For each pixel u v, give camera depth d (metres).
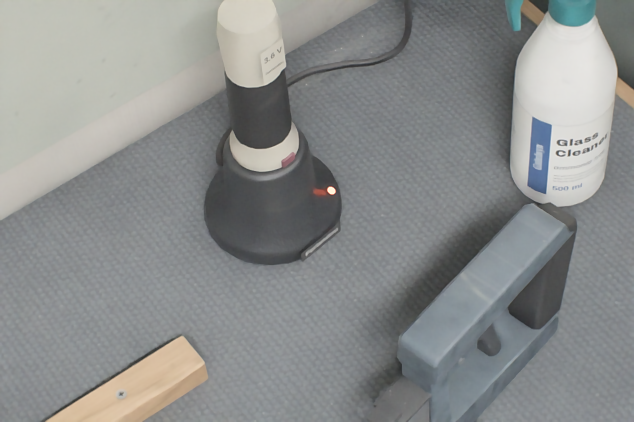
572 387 1.072
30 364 1.109
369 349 1.100
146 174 1.208
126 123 1.217
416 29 1.285
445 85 1.246
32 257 1.166
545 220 0.999
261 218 1.132
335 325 1.114
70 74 1.115
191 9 1.151
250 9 1.008
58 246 1.171
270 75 1.033
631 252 1.137
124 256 1.162
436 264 1.141
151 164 1.214
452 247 1.150
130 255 1.162
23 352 1.115
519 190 1.178
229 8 1.010
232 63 1.026
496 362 1.056
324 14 1.283
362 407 1.072
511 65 1.255
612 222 1.155
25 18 1.052
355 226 1.166
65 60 1.103
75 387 1.095
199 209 1.184
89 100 1.146
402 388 0.980
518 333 1.070
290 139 1.102
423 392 0.977
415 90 1.244
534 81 1.076
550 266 1.022
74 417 1.055
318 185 1.155
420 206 1.174
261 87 1.041
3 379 1.102
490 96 1.236
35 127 1.128
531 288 1.046
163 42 1.155
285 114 1.077
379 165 1.200
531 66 1.075
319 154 1.210
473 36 1.276
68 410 1.059
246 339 1.111
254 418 1.072
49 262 1.162
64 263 1.161
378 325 1.112
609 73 1.076
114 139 1.221
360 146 1.213
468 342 0.967
